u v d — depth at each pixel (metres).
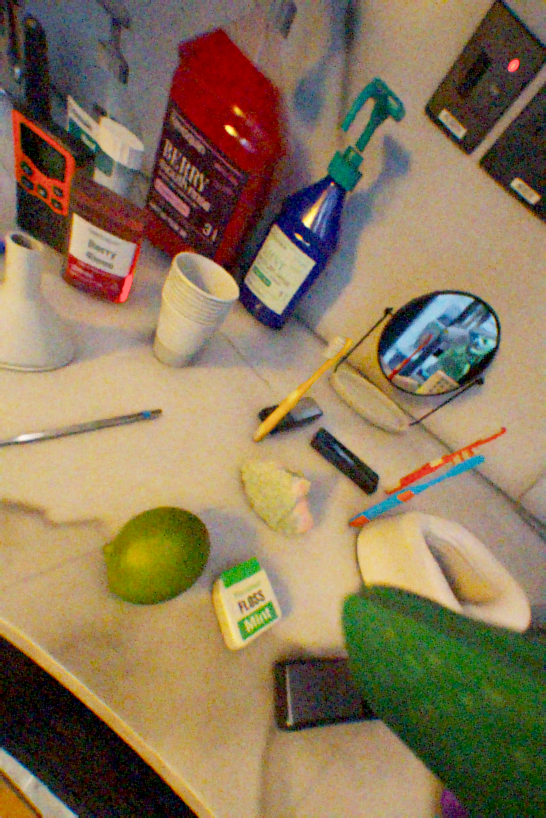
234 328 0.539
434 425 0.688
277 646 0.284
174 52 0.572
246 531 0.329
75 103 0.465
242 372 0.480
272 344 0.574
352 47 0.489
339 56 0.497
